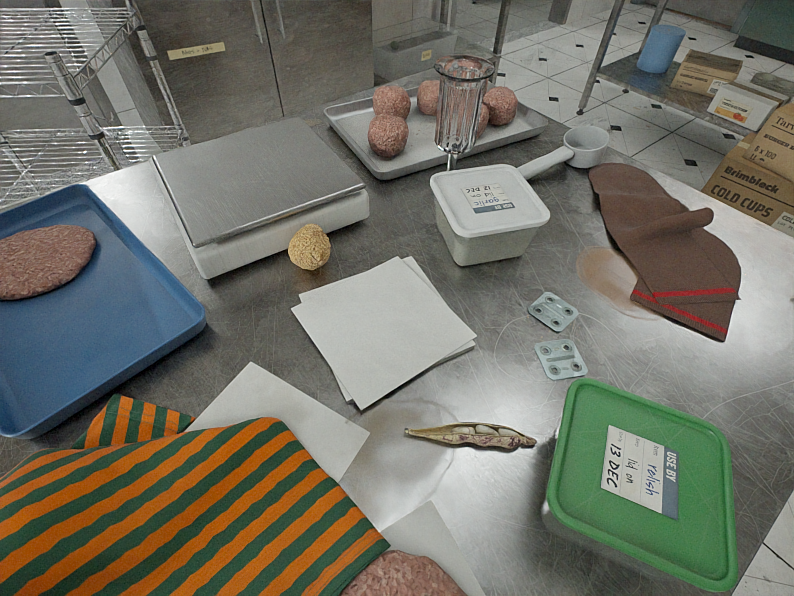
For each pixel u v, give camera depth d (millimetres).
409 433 337
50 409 347
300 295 426
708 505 258
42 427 326
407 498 311
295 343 397
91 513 274
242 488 310
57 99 2529
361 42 1875
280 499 306
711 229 517
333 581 267
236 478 313
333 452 331
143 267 452
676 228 480
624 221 518
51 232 468
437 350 386
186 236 426
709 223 474
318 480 313
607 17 3714
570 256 481
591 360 392
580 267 470
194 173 469
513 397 366
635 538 246
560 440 279
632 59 2470
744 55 3206
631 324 420
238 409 353
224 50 1548
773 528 1098
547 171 591
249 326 409
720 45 3331
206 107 1630
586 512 254
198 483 302
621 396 303
